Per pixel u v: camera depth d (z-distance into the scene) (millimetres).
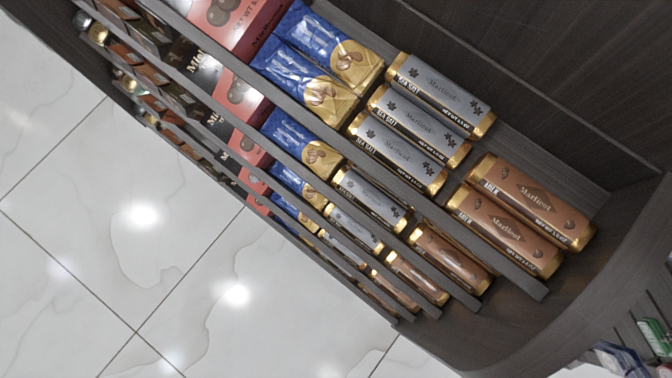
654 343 626
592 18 294
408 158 437
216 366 1216
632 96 324
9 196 1338
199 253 1294
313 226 858
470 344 481
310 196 731
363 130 446
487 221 405
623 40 292
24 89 1426
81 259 1290
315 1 476
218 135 718
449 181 446
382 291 821
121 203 1332
